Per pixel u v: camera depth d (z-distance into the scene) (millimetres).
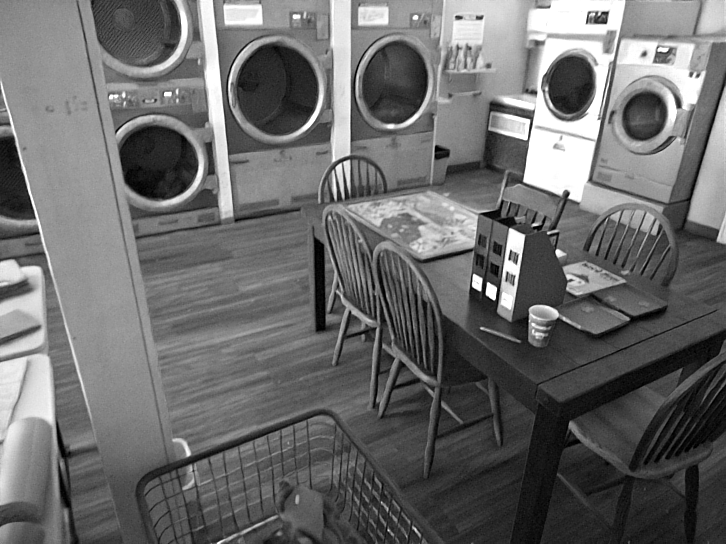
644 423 1802
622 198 4758
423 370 2055
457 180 5992
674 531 1942
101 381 1206
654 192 4536
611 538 1740
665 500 2066
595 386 1500
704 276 3850
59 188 1012
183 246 4233
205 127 4294
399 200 2938
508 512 2008
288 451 2274
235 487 2099
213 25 4007
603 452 1695
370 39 4691
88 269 1096
